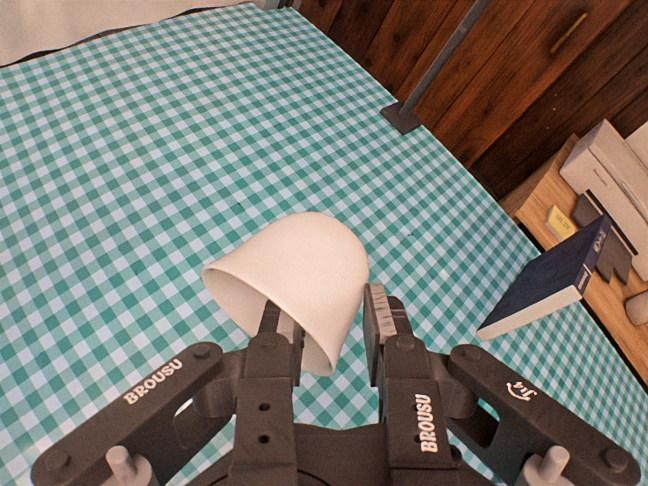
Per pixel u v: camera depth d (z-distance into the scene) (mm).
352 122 605
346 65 681
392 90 1322
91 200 385
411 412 77
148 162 435
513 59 976
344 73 666
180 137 470
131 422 74
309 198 500
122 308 349
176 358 98
